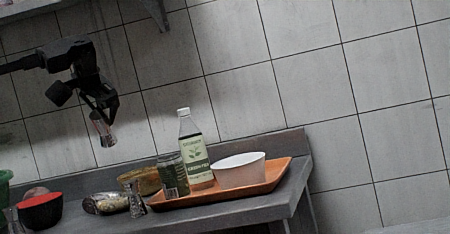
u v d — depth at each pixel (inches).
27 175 87.22
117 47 81.52
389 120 75.82
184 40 79.52
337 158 77.86
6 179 76.75
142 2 74.14
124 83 82.11
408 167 76.24
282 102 78.18
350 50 75.46
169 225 62.91
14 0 77.23
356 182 77.85
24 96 85.40
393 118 75.68
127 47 81.24
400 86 74.92
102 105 62.31
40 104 85.09
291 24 76.43
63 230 70.52
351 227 78.88
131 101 82.30
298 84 77.41
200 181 71.88
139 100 82.05
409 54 74.13
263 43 77.50
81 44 59.44
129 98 82.30
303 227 77.14
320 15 75.54
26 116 85.81
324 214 79.33
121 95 82.46
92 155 84.69
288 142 77.62
